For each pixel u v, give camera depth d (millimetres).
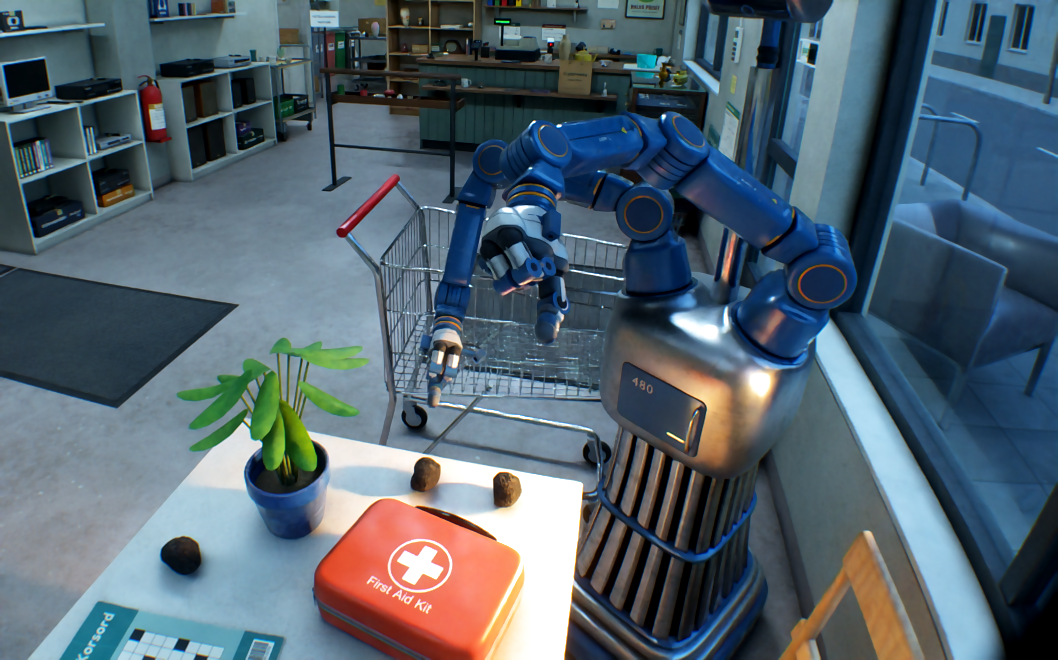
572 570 860
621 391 1189
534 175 679
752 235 956
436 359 1133
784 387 1025
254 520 924
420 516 850
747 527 1336
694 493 1163
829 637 1316
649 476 1235
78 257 3549
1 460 1933
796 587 1585
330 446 1093
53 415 2186
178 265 3492
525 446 2157
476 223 1278
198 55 5564
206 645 717
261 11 6498
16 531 1661
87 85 3879
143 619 741
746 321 1043
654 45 7366
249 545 878
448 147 6276
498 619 705
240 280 3335
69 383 2375
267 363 2596
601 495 1352
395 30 7916
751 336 1033
